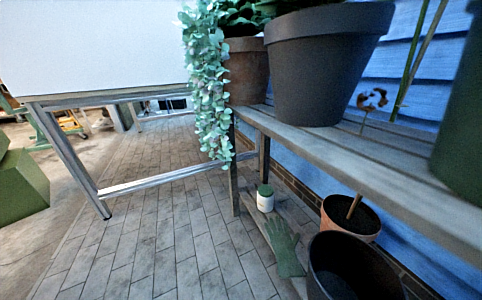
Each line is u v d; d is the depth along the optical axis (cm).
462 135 16.5
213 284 73.1
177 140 223.7
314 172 97.3
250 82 56.4
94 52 71.6
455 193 17.8
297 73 32.1
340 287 52.9
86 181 93.1
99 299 70.3
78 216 112.1
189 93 96.2
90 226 104.2
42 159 192.2
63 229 103.2
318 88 32.0
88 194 96.4
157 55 81.2
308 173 103.7
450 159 17.9
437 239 14.8
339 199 77.8
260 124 41.7
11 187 104.8
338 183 83.5
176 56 84.6
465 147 16.3
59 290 73.9
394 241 65.0
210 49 43.5
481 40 14.6
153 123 301.7
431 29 36.7
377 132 33.2
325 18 25.3
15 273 81.3
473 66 15.3
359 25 25.1
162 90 89.8
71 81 72.4
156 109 409.5
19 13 59.4
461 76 16.7
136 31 74.4
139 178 148.5
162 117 264.4
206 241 91.4
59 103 75.0
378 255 44.0
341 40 26.8
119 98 84.3
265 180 101.9
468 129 15.9
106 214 106.0
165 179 114.2
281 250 64.2
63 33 65.7
